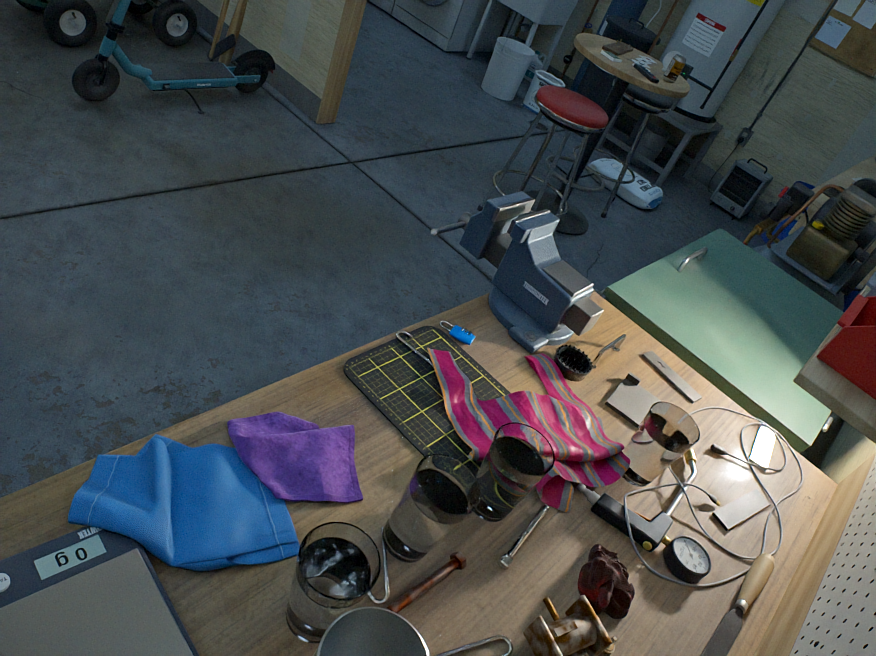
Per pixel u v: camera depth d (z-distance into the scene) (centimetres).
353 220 302.0
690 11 426.0
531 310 119.8
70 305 209.0
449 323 113.1
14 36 325.7
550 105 290.1
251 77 352.4
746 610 88.8
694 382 126.5
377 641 63.1
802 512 108.2
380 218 311.1
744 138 473.3
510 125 461.9
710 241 185.9
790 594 90.3
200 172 289.8
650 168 493.7
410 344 106.5
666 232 412.9
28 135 268.3
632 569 87.7
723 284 167.4
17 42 322.2
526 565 82.6
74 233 234.3
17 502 67.3
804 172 457.7
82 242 232.2
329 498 79.1
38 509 67.5
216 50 373.5
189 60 370.3
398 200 329.7
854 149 433.5
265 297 242.9
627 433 108.4
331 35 336.4
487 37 562.6
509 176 396.2
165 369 202.9
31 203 238.4
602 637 72.9
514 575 80.9
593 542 88.9
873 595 65.0
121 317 212.5
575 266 339.7
